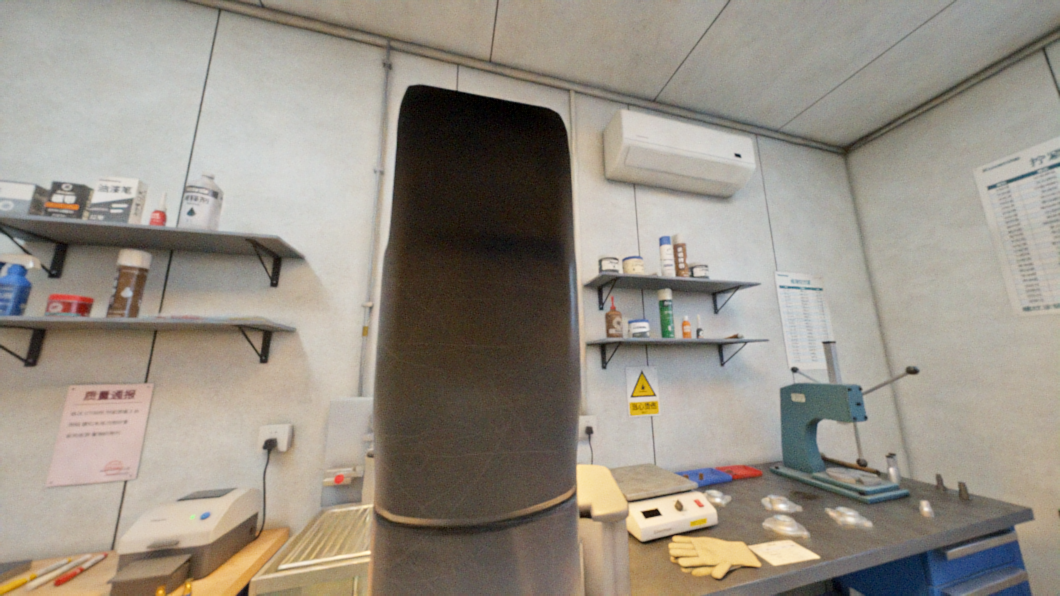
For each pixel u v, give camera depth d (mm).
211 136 1273
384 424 53
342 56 1478
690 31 1534
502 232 64
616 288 1663
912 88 1882
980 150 1789
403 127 64
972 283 1801
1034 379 1600
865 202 2285
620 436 1526
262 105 1345
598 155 1782
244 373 1167
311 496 1158
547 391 59
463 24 1482
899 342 2087
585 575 180
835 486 1325
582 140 1770
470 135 67
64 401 1025
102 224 957
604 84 1814
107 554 954
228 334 1175
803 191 2213
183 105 1265
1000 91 1729
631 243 1739
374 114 1471
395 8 1411
